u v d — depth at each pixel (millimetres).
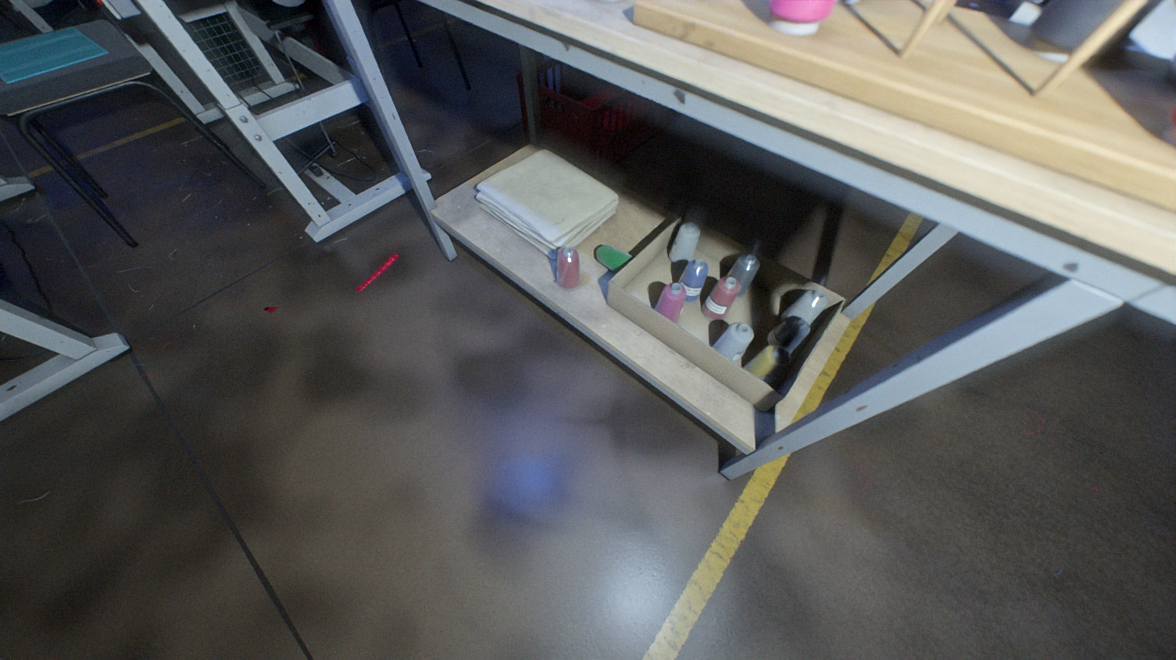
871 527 845
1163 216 215
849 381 1038
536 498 869
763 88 292
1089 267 245
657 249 942
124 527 827
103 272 1214
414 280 1211
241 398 990
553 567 797
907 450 938
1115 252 233
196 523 833
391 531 829
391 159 1554
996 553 821
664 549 817
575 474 898
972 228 272
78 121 1677
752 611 761
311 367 1041
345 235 1316
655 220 1055
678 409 988
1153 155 216
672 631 742
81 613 746
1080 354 1093
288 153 1414
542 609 758
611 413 980
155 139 1610
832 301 822
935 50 287
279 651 719
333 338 1092
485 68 1990
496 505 860
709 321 868
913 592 781
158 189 1436
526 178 1039
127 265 1231
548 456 920
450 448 927
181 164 1520
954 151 247
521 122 1715
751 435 731
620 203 1092
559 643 730
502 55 2073
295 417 965
